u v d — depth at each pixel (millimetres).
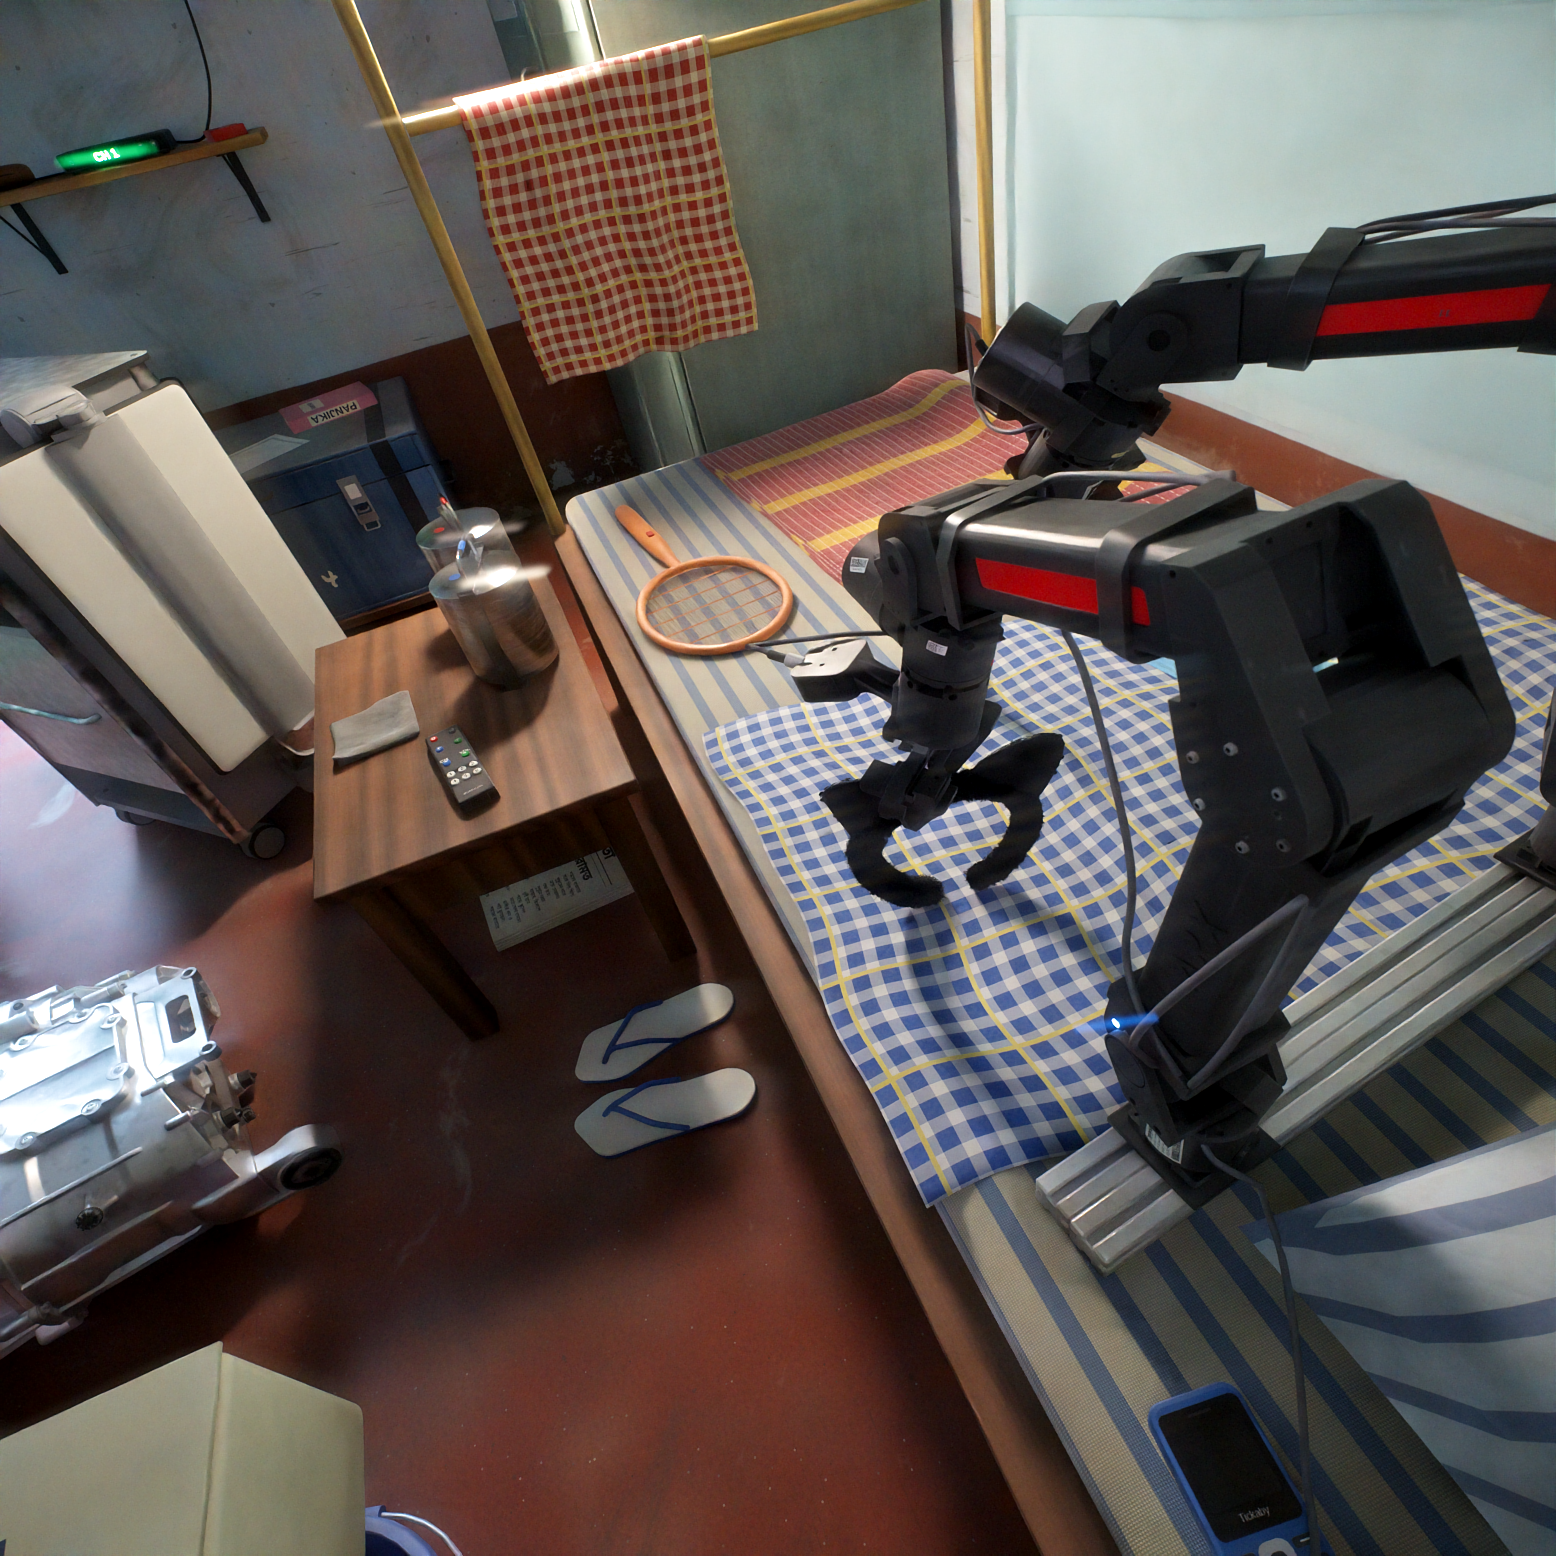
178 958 1608
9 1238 1020
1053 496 457
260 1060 1410
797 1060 1247
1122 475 401
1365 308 482
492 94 1209
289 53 1924
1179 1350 522
